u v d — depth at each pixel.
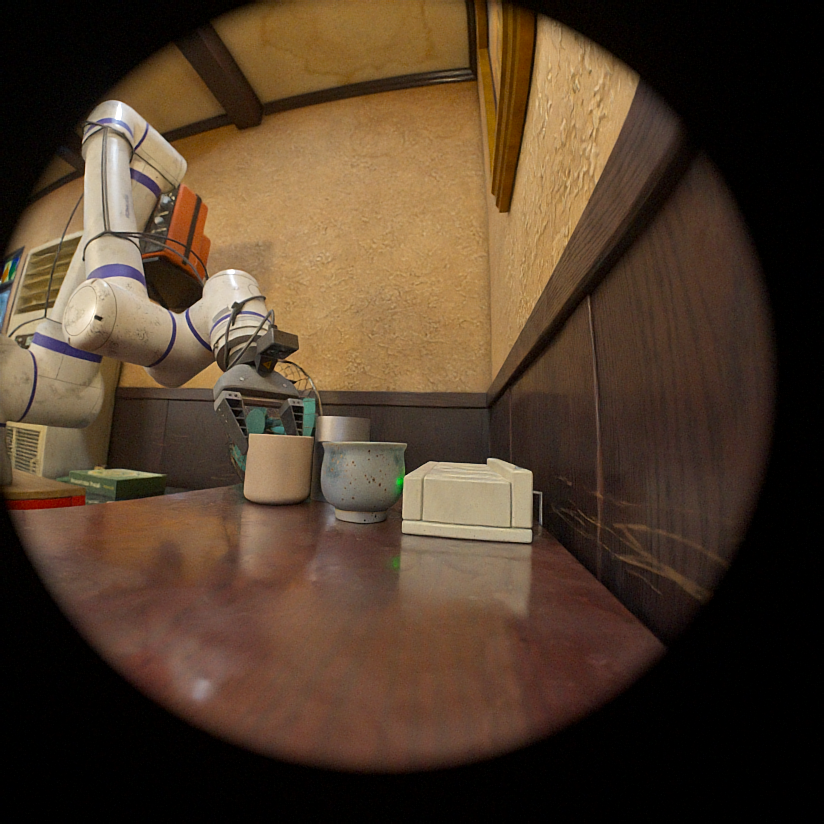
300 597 0.162
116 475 1.129
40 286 1.511
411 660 0.115
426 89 1.518
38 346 0.629
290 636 0.126
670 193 0.149
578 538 0.278
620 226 0.187
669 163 0.132
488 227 1.295
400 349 1.300
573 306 0.299
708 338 0.129
